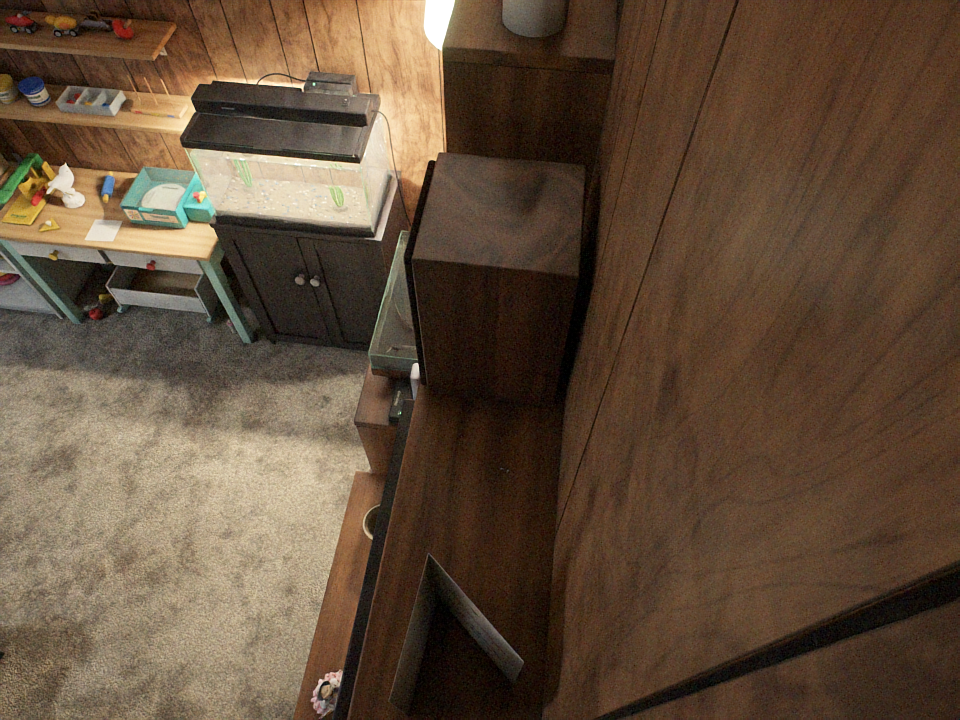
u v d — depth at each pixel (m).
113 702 1.975
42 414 2.509
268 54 1.936
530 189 0.717
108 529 2.265
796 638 0.137
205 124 1.838
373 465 1.818
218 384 2.580
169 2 1.839
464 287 0.689
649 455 0.300
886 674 0.103
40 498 2.326
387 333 1.675
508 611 0.744
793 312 0.155
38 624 2.095
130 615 2.110
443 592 0.691
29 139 2.364
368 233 2.023
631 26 0.588
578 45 0.730
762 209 0.185
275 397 2.548
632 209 0.447
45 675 2.015
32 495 2.332
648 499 0.291
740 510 0.175
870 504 0.113
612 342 0.471
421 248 0.670
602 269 0.597
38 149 2.401
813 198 0.151
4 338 2.702
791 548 0.142
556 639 0.627
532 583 0.761
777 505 0.152
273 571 2.186
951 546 0.091
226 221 2.067
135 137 2.286
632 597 0.301
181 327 2.730
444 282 0.686
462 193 0.714
